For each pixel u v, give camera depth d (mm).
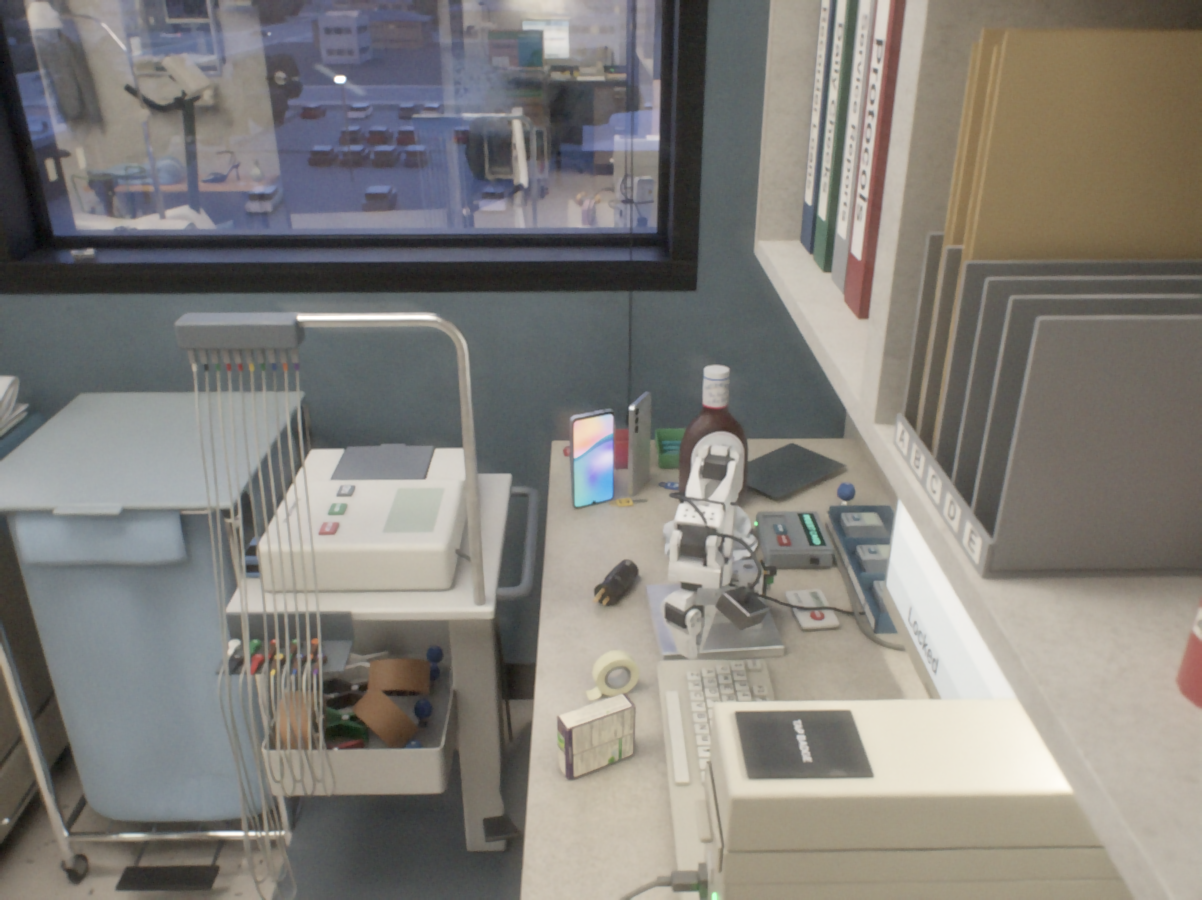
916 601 1110
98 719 1734
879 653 1319
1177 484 465
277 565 1352
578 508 1666
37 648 2012
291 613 1332
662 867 1006
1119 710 400
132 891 1867
